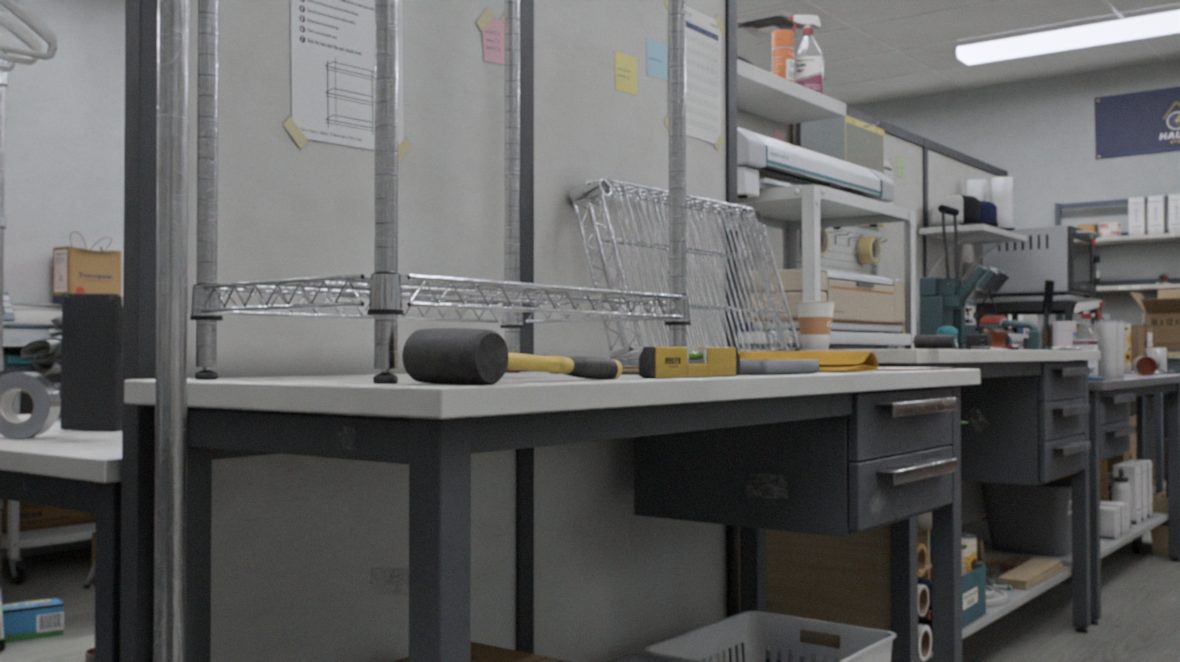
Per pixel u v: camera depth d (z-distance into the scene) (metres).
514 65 1.838
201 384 1.292
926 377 2.043
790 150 2.872
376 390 1.115
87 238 5.246
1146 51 6.811
